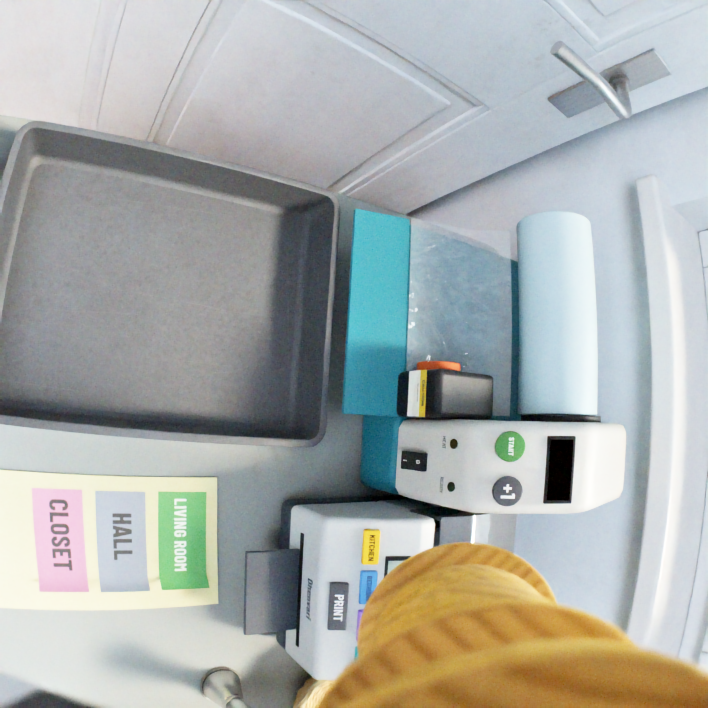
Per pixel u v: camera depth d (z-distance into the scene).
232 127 0.679
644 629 0.393
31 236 0.360
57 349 0.367
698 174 0.443
